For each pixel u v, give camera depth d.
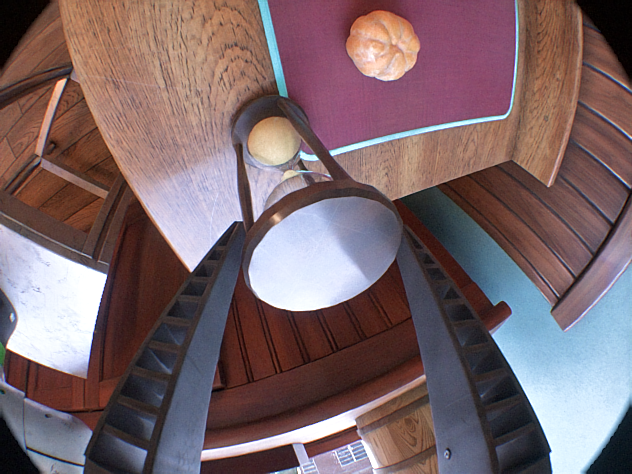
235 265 0.102
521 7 0.147
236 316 0.501
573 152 0.225
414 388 0.447
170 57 0.133
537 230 0.352
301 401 0.367
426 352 0.075
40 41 0.280
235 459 0.499
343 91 0.196
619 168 0.146
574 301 0.272
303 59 0.168
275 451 0.512
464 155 0.299
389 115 0.226
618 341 0.170
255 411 0.362
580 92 0.164
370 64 0.154
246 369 0.423
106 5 0.078
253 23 0.138
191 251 0.257
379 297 0.482
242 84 0.169
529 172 0.304
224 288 0.088
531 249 0.378
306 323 0.469
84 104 0.573
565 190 0.265
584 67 0.133
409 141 0.257
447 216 0.636
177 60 0.137
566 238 0.287
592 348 0.235
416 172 0.291
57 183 0.688
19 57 0.246
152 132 0.166
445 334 0.064
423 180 0.305
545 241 0.338
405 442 0.368
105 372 0.411
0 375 0.104
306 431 0.370
